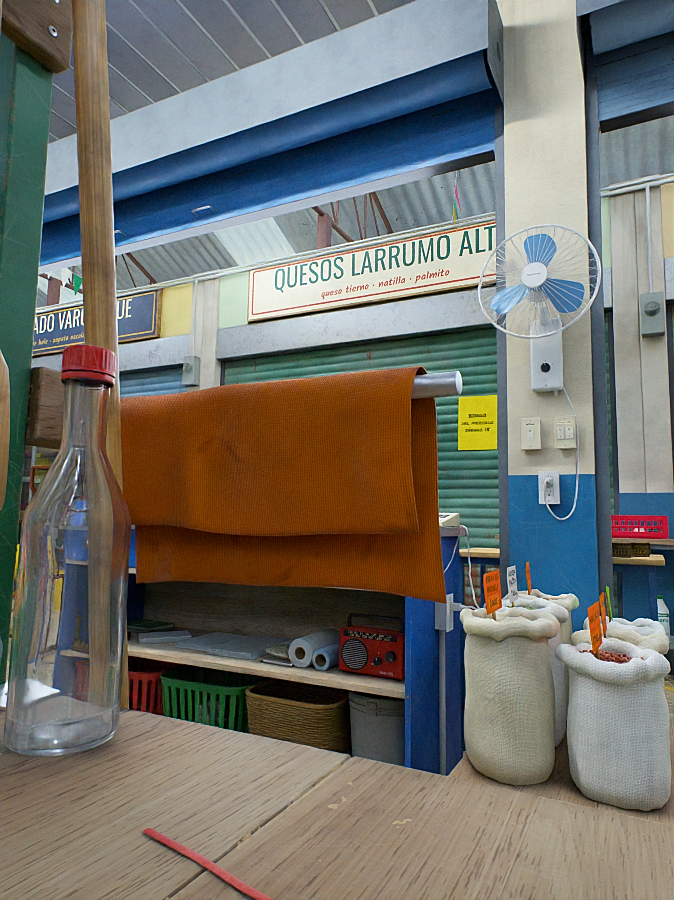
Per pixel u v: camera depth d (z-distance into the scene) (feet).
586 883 0.740
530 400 7.615
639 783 4.096
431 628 6.551
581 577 7.120
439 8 7.822
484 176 21.304
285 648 7.411
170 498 1.576
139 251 28.027
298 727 6.873
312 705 6.807
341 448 1.371
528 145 8.005
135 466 1.626
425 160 8.849
